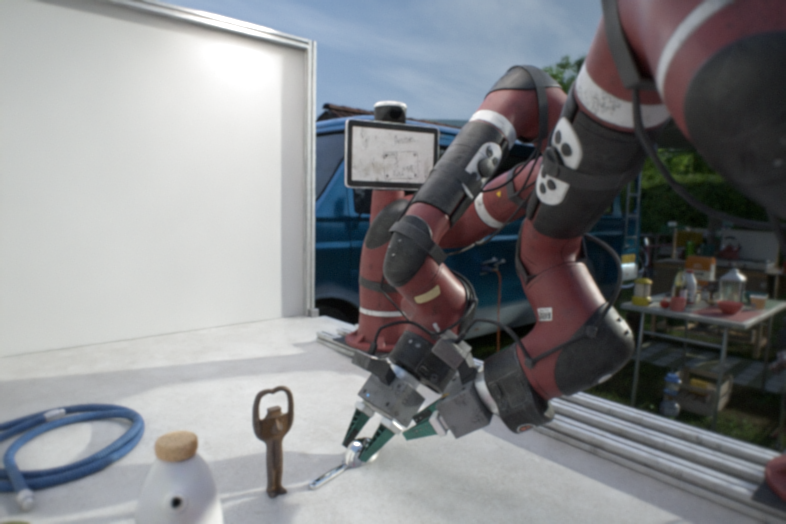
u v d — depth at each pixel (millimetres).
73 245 1292
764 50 231
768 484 648
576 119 458
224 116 1518
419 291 778
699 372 3568
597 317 584
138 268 1402
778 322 5984
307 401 998
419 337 799
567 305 604
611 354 573
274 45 1599
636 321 5335
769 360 4423
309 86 1663
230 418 910
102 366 1171
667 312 3030
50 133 1234
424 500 670
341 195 3194
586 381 589
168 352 1294
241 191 1578
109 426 862
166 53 1392
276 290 1693
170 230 1449
